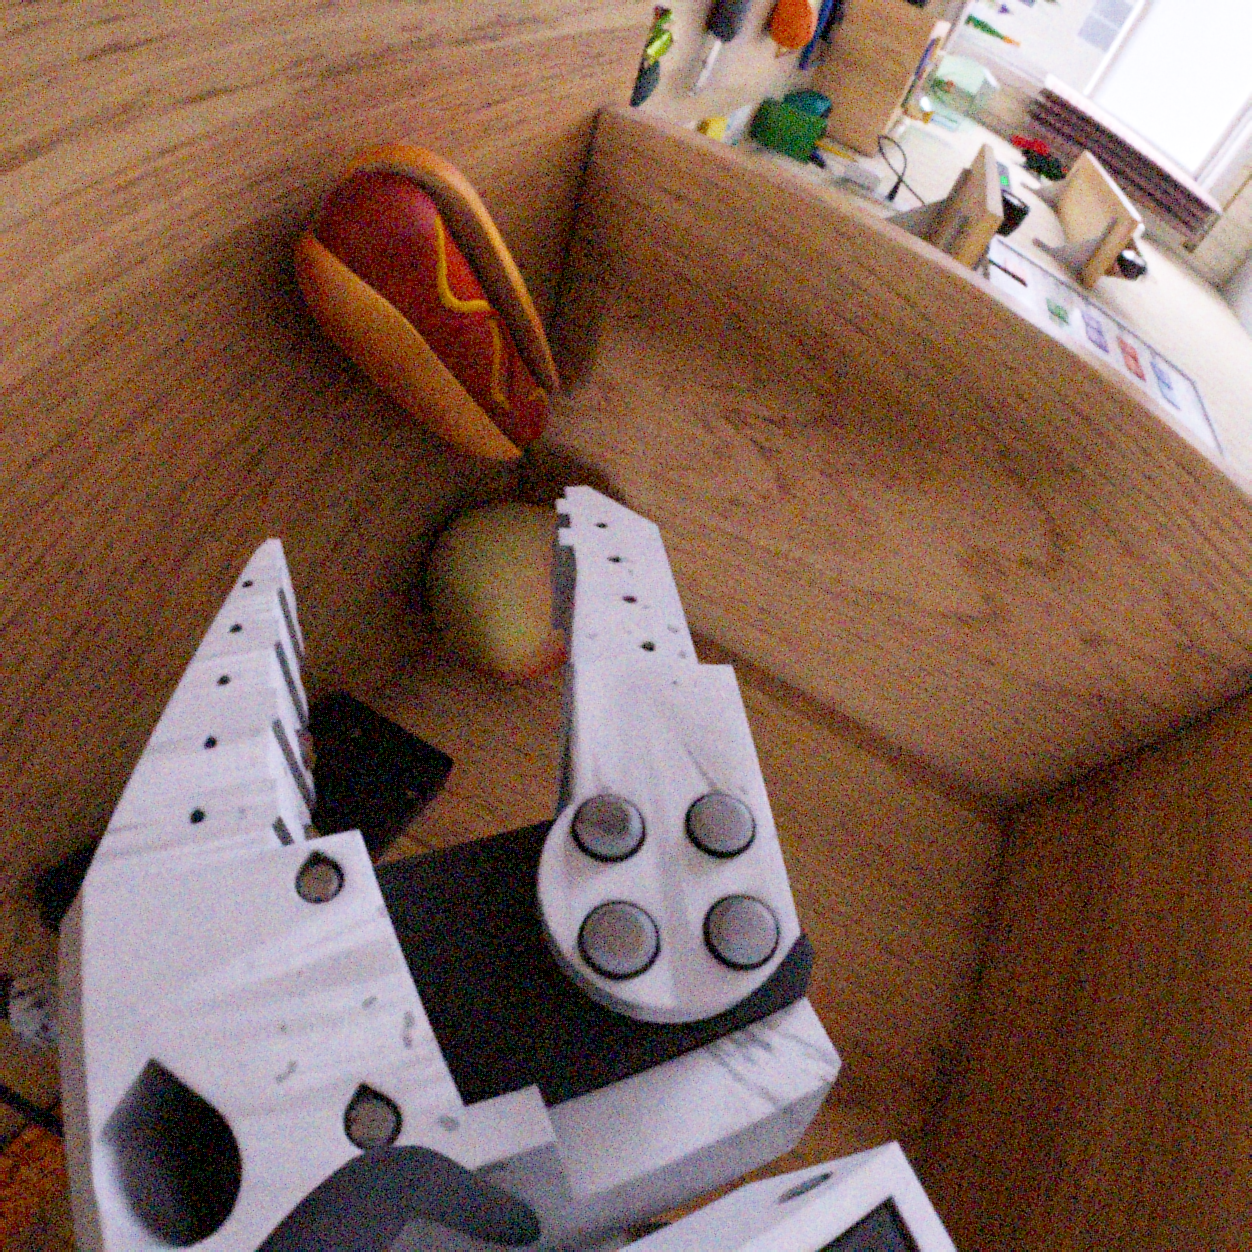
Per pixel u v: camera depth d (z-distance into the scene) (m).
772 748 0.358
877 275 0.192
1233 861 0.195
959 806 0.366
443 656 0.342
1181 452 0.178
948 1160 0.245
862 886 0.329
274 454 0.148
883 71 0.922
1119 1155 0.167
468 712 0.330
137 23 0.056
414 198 0.102
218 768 0.065
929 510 0.252
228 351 0.115
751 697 0.371
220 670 0.076
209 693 0.073
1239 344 1.422
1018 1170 0.206
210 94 0.075
